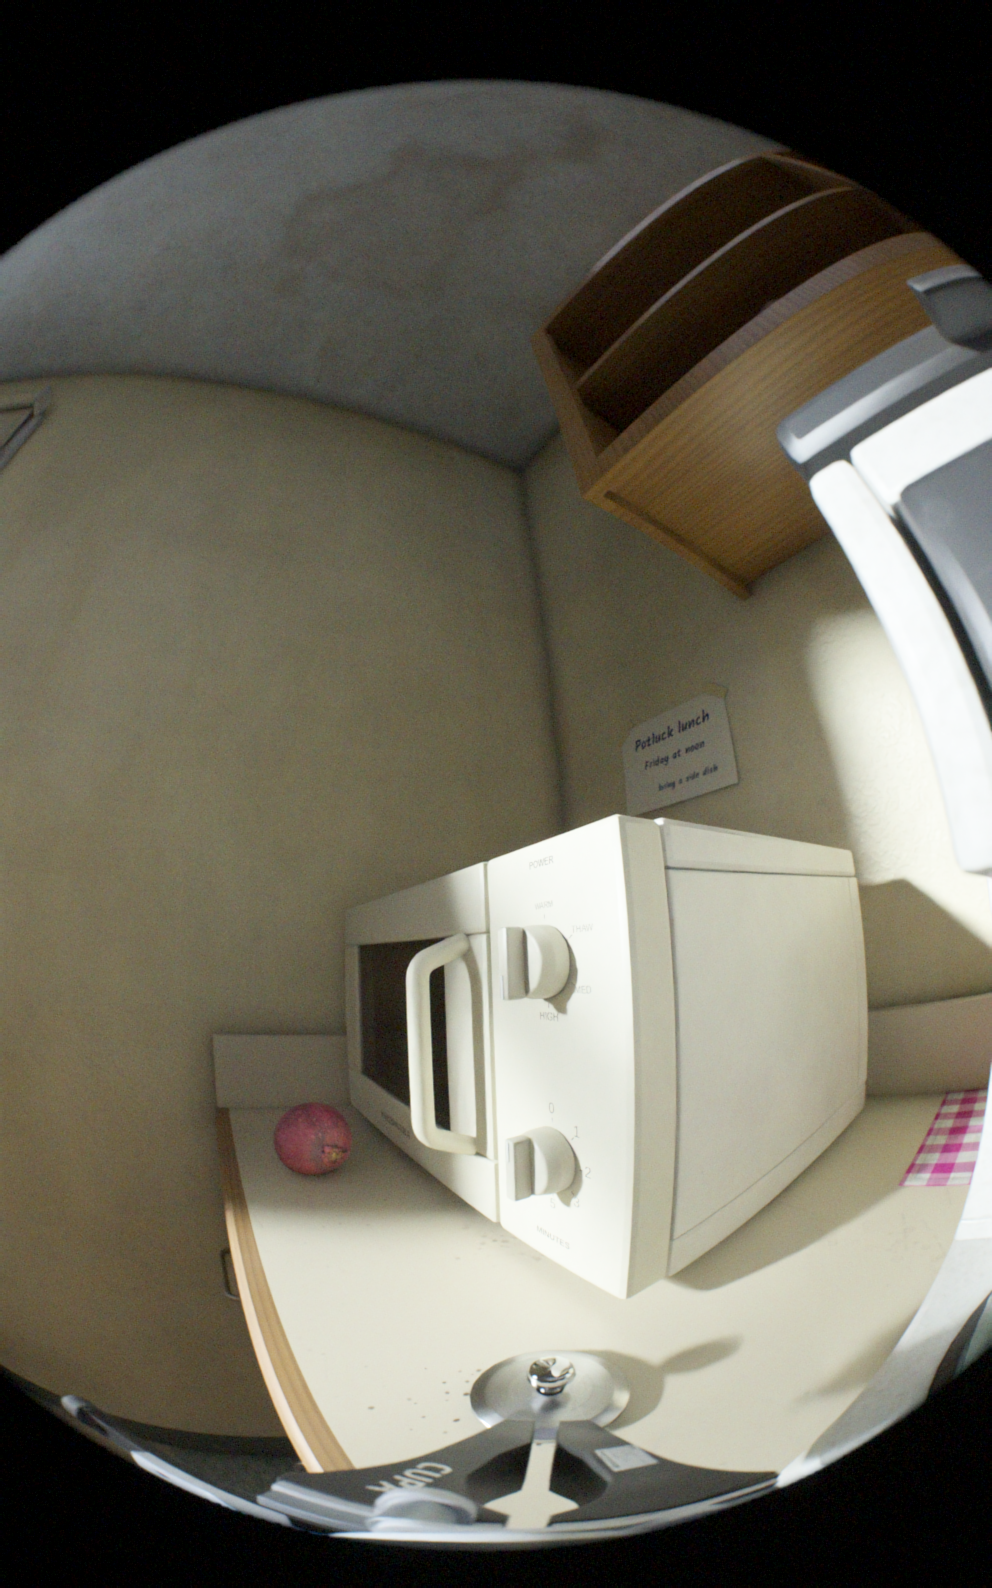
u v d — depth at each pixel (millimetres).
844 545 74
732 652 639
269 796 686
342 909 699
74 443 592
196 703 659
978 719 51
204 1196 471
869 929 433
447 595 962
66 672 555
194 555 704
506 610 1035
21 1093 383
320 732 752
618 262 415
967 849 52
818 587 509
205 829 627
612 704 863
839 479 70
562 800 963
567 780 956
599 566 919
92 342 524
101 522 616
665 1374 102
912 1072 331
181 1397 251
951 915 346
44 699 530
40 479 547
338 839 724
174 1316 354
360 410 999
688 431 381
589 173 310
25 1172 337
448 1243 253
